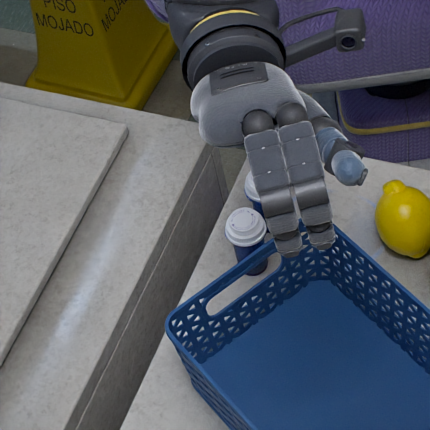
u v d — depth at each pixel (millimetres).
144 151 1319
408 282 1156
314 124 604
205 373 997
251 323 1139
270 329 1139
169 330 1030
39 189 1281
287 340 1128
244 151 2497
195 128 1329
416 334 1052
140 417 1108
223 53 647
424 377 1081
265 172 579
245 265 1070
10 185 1292
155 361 1144
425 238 1136
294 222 589
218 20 651
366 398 1076
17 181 1294
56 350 1170
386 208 1137
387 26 1317
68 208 1258
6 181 1296
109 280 1214
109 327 1177
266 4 687
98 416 1194
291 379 1101
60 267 1234
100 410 1195
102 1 2437
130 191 1285
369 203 1224
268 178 578
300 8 1283
